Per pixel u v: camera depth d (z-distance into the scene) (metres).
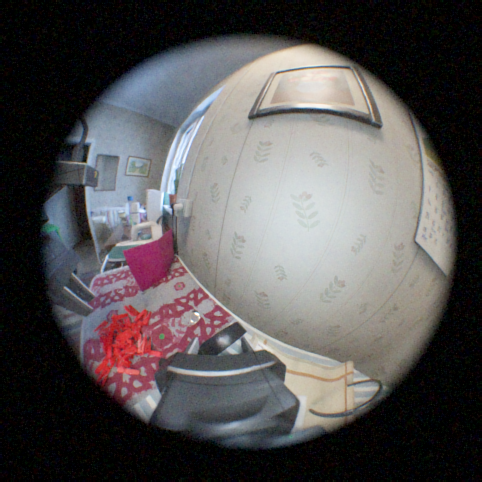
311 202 0.132
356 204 0.085
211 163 0.240
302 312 0.168
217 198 0.247
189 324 0.118
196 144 0.280
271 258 0.193
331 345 0.112
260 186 0.176
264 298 0.222
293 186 0.142
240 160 0.185
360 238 0.090
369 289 0.075
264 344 0.115
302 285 0.164
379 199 0.052
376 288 0.064
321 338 0.136
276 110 0.081
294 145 0.114
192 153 0.304
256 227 0.199
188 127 0.536
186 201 0.299
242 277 0.248
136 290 0.110
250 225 0.206
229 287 0.291
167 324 0.095
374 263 0.072
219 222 0.257
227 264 0.271
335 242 0.120
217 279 0.320
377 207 0.058
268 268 0.201
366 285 0.081
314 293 0.150
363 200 0.075
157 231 0.260
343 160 0.074
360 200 0.078
